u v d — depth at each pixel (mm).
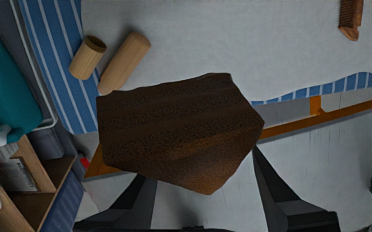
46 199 1093
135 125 155
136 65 386
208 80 187
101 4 365
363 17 350
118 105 169
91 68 388
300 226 104
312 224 102
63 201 1207
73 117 471
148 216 173
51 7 366
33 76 442
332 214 101
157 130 151
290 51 395
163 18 377
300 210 111
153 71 422
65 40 396
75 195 1349
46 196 1113
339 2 343
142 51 367
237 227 572
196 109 164
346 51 387
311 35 378
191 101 170
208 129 150
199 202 527
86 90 442
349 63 396
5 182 1116
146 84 434
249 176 488
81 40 396
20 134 413
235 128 151
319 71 410
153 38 394
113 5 367
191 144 145
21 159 1031
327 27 369
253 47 396
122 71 380
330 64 401
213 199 521
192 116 159
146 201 170
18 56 421
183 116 160
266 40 388
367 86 420
